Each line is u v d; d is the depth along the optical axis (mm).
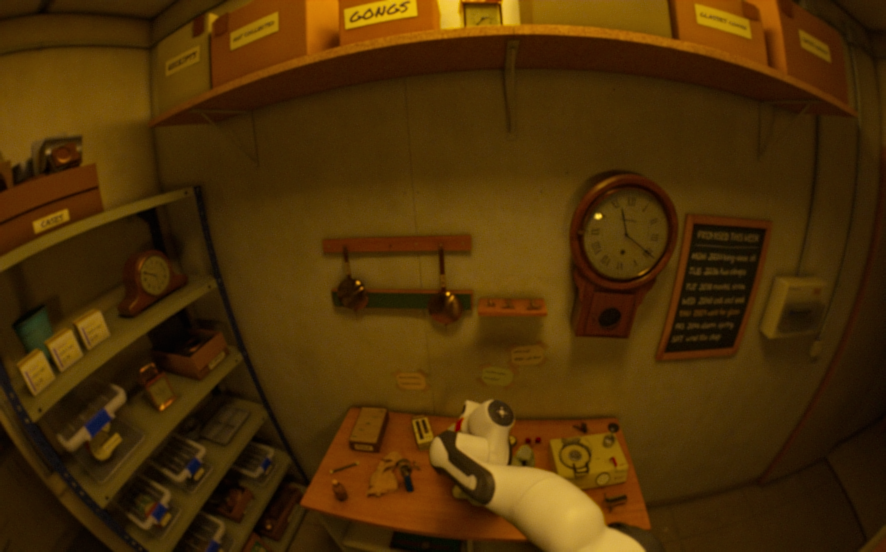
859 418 969
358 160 931
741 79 501
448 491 936
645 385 1086
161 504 659
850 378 842
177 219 1125
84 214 529
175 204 1098
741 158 724
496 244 970
